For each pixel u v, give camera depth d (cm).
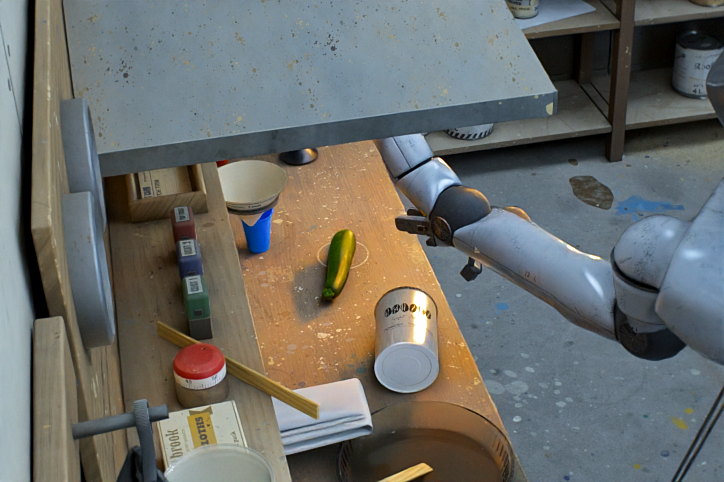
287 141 138.2
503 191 439.2
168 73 137.8
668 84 469.5
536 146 464.5
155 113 136.3
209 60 138.7
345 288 241.7
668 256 163.5
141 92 136.8
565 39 467.7
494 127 446.8
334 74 139.7
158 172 193.1
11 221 84.4
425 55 141.5
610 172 447.0
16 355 76.7
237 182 236.9
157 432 146.1
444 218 193.2
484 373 358.2
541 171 449.5
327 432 197.3
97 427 80.9
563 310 181.1
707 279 154.7
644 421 338.4
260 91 138.3
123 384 153.6
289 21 141.0
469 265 219.0
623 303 168.9
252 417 147.6
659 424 337.1
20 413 74.5
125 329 162.8
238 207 227.4
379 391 216.2
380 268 246.7
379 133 140.0
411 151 196.8
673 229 165.5
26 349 82.3
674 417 339.0
